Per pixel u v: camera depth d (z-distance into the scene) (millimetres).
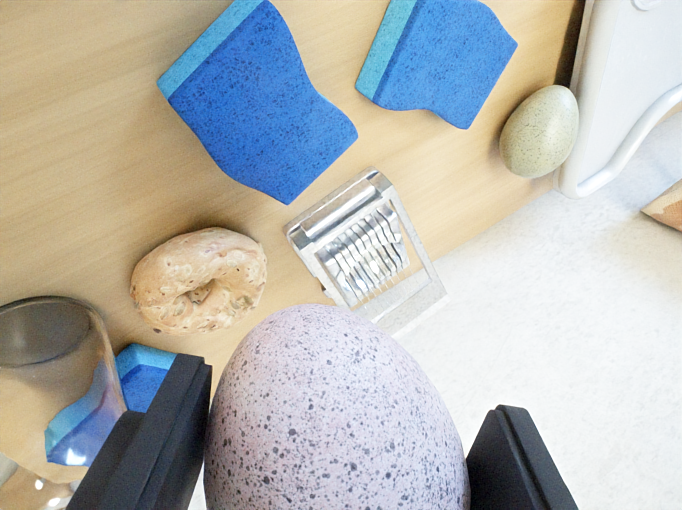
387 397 77
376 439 73
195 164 248
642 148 575
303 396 73
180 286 264
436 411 85
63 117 196
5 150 192
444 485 79
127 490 60
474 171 411
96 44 185
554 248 496
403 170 353
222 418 79
